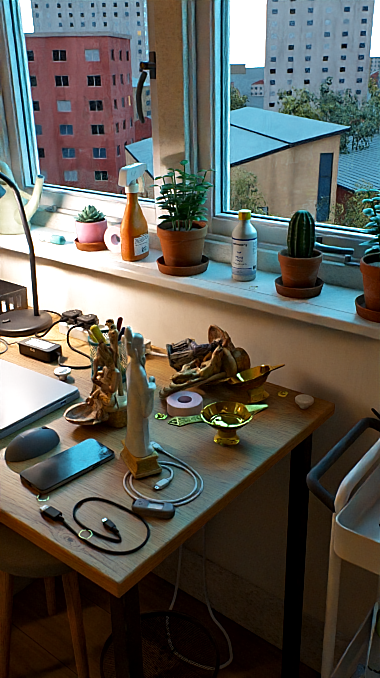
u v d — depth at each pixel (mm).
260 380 1247
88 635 1688
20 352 1526
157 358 1491
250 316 1388
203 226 1495
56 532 941
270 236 1495
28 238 1619
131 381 1012
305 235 1282
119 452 1131
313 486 946
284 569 1566
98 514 976
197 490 1026
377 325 1171
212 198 1571
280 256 1307
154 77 1553
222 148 1539
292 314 1263
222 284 1408
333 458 1005
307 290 1299
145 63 1520
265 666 1593
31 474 1059
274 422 1216
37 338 1541
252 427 1201
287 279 1317
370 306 1199
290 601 1447
